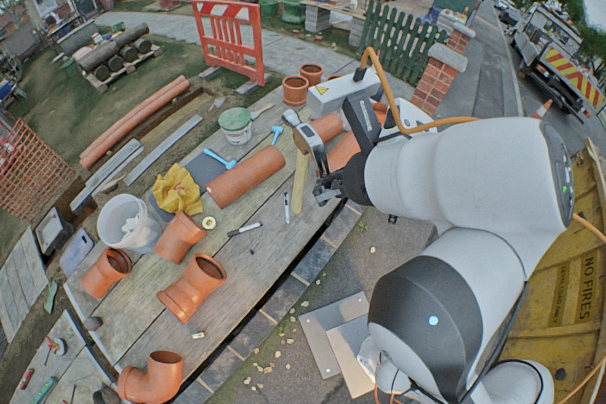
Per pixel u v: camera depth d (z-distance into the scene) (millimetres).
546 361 648
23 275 1297
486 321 101
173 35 3332
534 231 94
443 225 184
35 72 3646
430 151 155
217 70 2536
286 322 1360
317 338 1302
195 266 627
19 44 3763
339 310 1387
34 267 1358
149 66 2760
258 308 1399
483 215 120
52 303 1223
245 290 735
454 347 94
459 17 3513
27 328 1062
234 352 840
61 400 482
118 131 1939
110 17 5068
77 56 2413
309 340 1296
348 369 764
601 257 608
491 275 115
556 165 73
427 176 156
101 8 5924
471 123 131
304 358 1250
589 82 1735
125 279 723
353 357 788
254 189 915
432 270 131
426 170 157
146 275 738
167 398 482
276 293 965
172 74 2592
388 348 126
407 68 2416
